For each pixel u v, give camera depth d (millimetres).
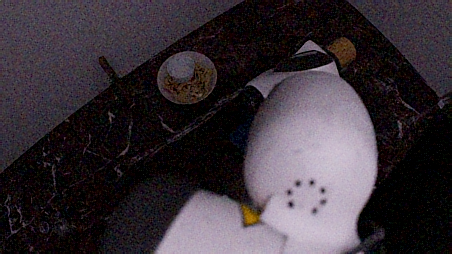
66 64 740
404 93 938
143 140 901
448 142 1215
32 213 824
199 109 932
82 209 831
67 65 746
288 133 166
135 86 964
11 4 474
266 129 179
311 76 235
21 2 489
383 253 154
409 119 905
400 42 965
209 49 1005
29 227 808
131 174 866
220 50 1003
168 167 872
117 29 774
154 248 144
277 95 216
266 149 172
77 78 818
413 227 888
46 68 695
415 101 927
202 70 937
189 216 161
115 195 845
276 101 205
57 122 912
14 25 519
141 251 144
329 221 162
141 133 909
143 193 169
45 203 836
